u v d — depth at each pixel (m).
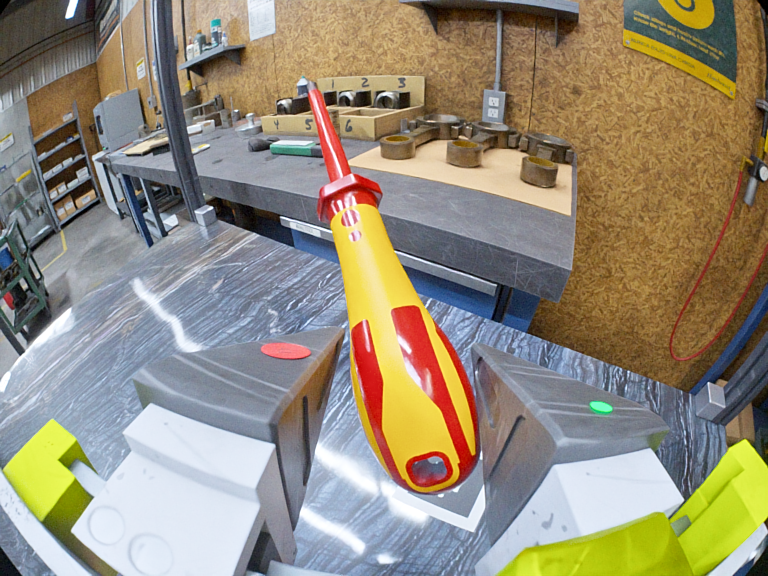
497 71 0.839
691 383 0.949
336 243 0.110
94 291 0.483
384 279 0.095
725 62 0.315
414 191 0.562
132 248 2.248
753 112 0.325
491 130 0.779
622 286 1.007
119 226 2.679
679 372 0.978
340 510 0.232
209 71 1.519
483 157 0.729
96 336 0.386
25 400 0.246
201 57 1.284
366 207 0.110
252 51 1.283
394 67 1.030
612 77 0.646
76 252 2.326
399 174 0.633
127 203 2.259
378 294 0.092
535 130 0.909
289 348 0.066
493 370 0.072
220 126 1.465
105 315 0.427
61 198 3.017
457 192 0.559
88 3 1.624
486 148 0.754
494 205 0.517
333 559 0.193
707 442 0.205
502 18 0.710
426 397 0.074
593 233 0.983
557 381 0.061
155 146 1.101
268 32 1.165
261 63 1.307
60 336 0.376
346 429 0.301
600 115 0.746
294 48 1.170
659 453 0.224
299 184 0.613
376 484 0.254
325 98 1.090
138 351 0.370
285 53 1.208
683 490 0.174
